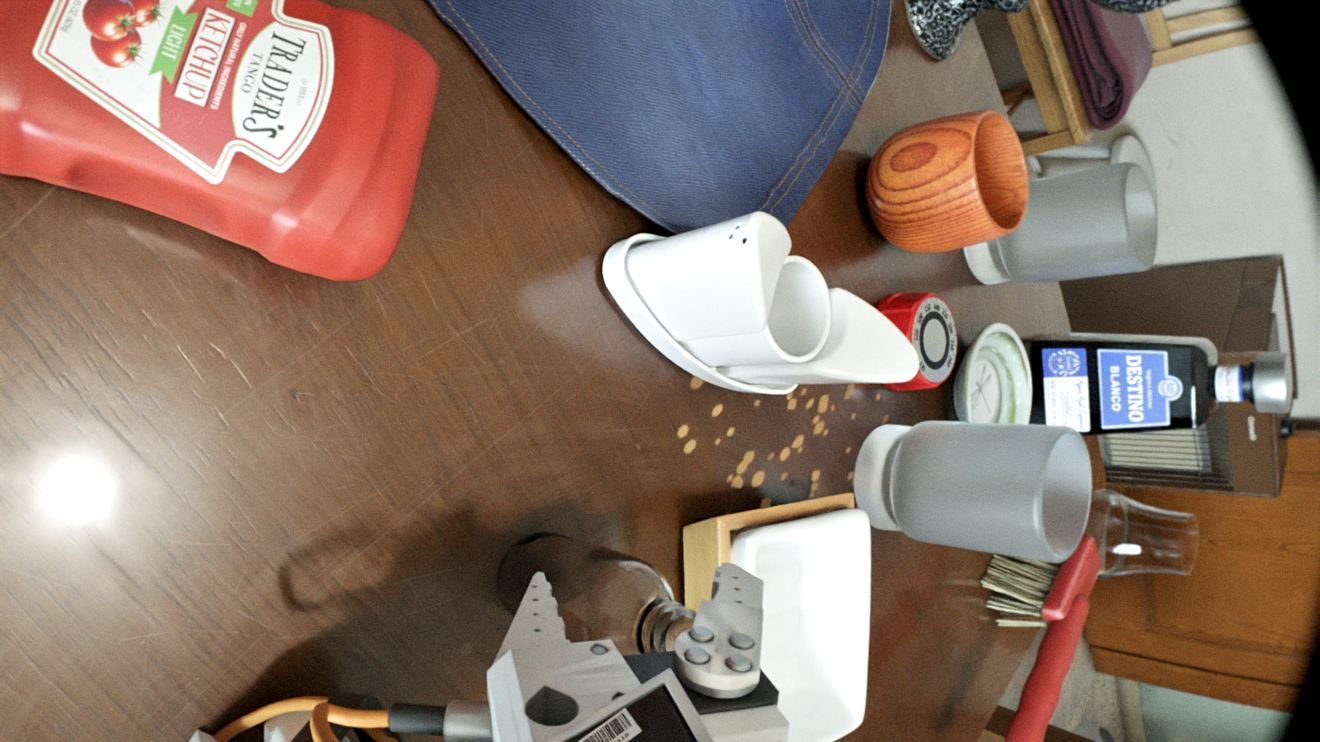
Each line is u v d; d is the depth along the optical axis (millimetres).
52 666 207
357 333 258
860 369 292
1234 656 1945
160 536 224
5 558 201
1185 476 1553
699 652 167
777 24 366
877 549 425
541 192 297
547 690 162
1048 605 453
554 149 300
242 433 238
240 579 238
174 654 227
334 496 254
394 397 265
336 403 254
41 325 205
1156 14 1355
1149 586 2120
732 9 350
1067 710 2379
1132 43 1250
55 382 208
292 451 246
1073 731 2428
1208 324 1429
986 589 501
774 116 367
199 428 230
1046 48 1255
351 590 258
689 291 282
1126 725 2746
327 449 253
